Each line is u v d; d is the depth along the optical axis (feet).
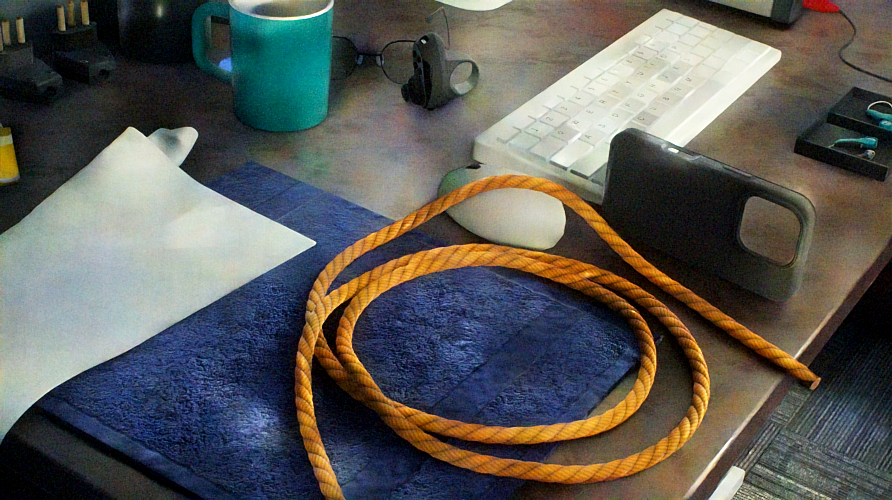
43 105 3.398
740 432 2.443
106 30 3.841
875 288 6.906
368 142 3.339
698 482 2.310
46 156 3.166
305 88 3.306
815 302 2.832
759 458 6.145
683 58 3.788
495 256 2.827
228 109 3.448
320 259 2.823
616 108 3.467
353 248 2.813
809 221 2.678
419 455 2.299
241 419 2.351
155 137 3.240
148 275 2.716
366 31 3.963
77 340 2.478
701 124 3.496
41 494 2.425
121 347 2.500
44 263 2.671
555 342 2.618
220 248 2.829
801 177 3.329
